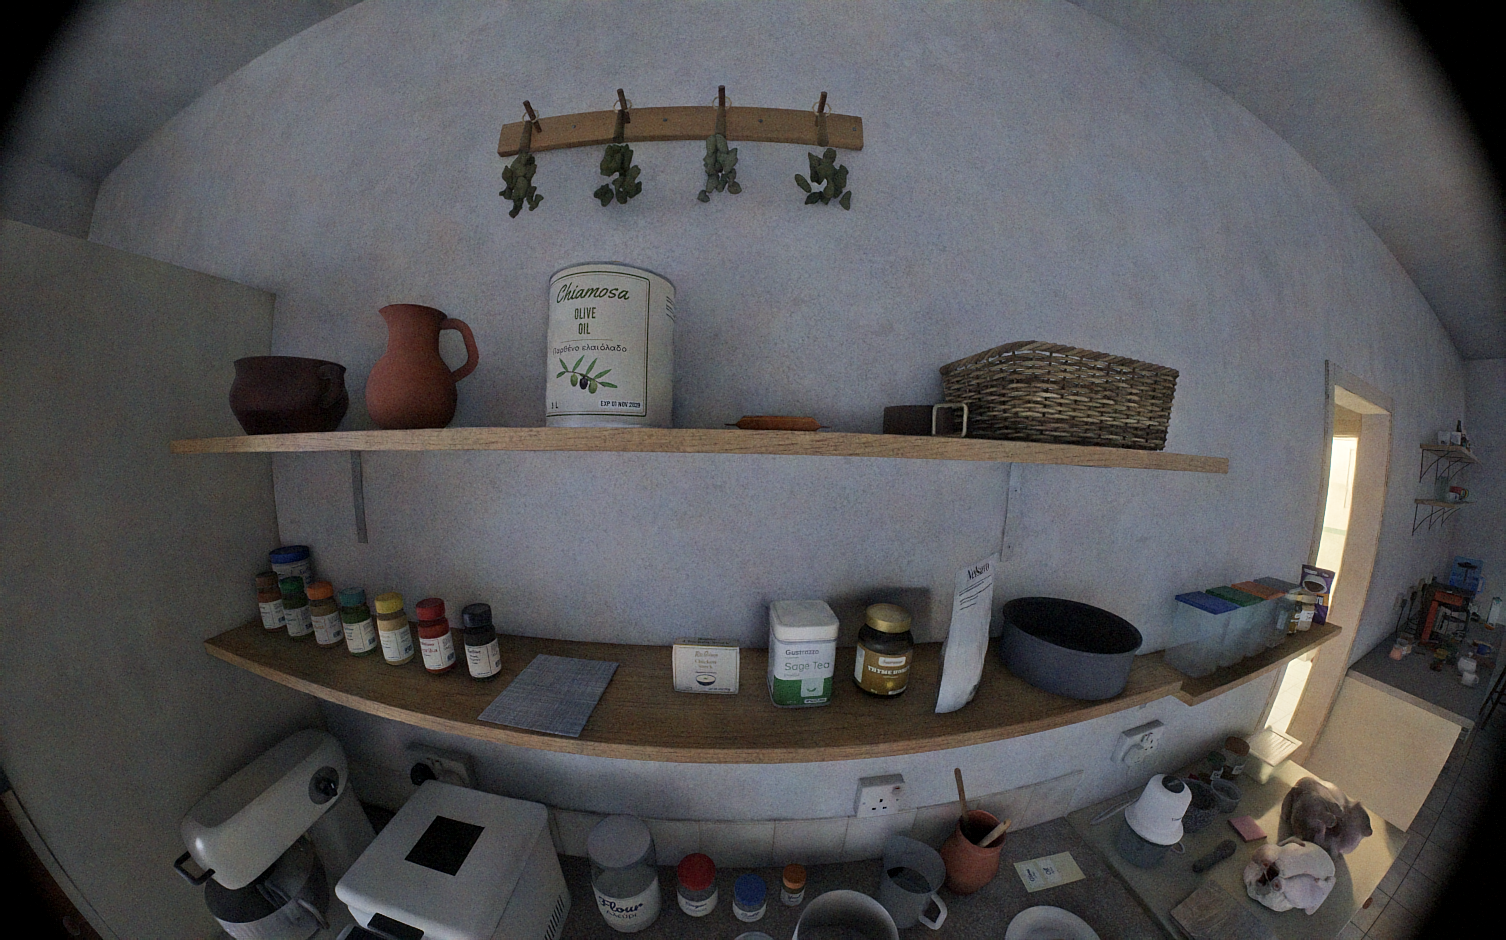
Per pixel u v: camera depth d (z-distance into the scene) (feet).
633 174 1.488
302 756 1.345
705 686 1.528
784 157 1.667
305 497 1.803
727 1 1.530
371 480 1.803
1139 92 1.578
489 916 1.025
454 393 1.471
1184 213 1.692
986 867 1.660
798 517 1.868
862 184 1.689
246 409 1.121
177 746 0.917
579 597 1.894
